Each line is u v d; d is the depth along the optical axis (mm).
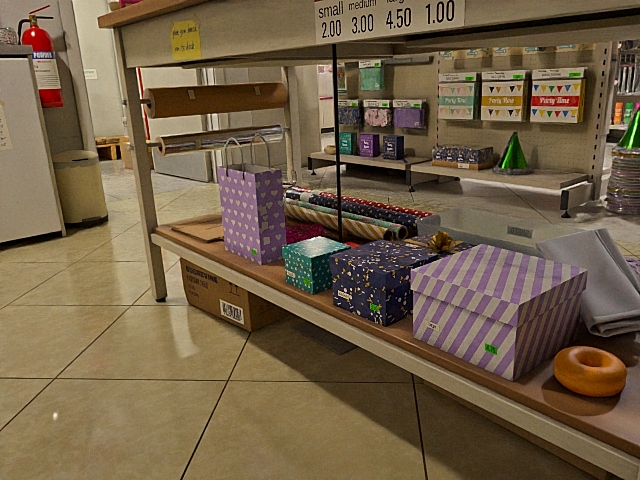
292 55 1324
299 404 1187
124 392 1266
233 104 1786
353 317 1007
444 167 3080
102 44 5509
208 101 1721
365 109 3789
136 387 1284
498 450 1014
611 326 844
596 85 2559
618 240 2196
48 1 2885
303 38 924
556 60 2680
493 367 796
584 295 889
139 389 1275
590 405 713
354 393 1219
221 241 1529
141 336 1546
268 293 1211
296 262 1140
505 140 2995
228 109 1791
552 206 2780
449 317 843
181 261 1728
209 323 1609
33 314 1734
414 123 3369
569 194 2518
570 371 732
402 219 1513
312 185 3622
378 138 3583
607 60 2498
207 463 1016
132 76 1580
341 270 1016
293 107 1974
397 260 992
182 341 1504
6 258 2335
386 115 3534
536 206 2795
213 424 1131
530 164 2911
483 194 3123
